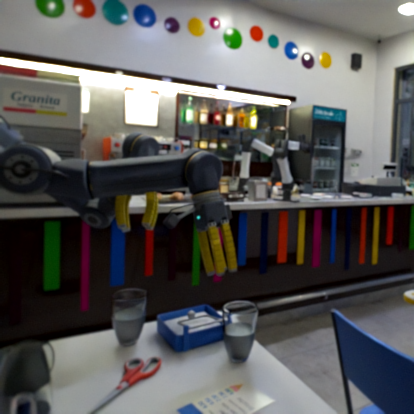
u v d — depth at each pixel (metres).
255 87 5.099
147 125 4.330
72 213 1.963
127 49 4.200
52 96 1.907
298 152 5.183
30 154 0.749
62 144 1.942
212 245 0.829
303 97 5.540
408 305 3.337
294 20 5.381
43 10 3.753
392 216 3.458
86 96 3.986
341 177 5.271
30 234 1.955
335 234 3.099
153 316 2.324
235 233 2.600
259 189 2.651
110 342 0.923
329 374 2.187
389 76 6.068
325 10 5.120
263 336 2.631
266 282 2.759
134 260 2.244
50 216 1.999
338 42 5.844
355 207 3.206
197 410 0.682
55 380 0.759
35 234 1.966
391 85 6.031
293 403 0.717
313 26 5.569
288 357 2.360
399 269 3.561
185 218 2.400
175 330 0.936
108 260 2.166
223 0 4.783
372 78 6.285
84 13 3.948
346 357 1.055
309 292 2.984
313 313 3.028
